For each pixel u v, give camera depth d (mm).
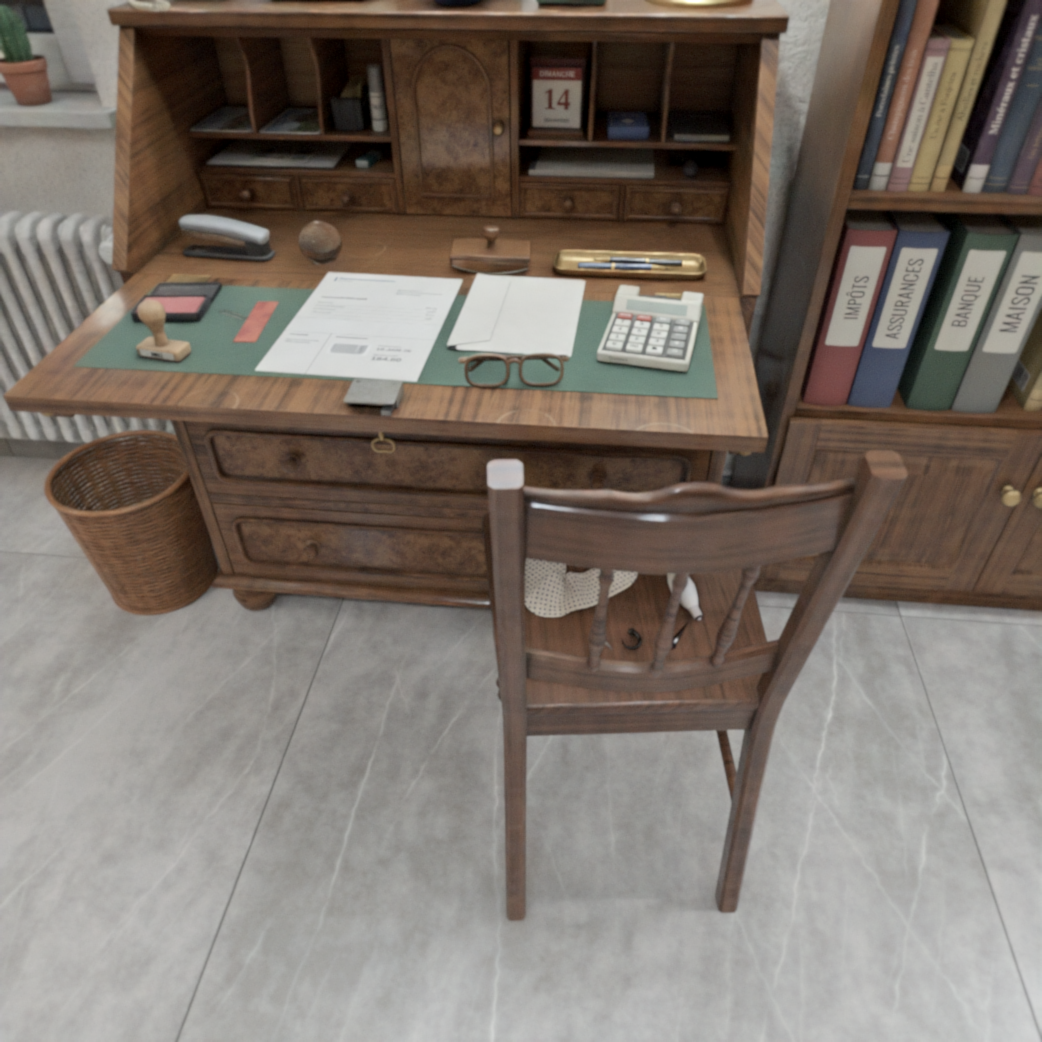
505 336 1084
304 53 1456
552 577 1143
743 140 1245
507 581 789
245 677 1623
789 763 1466
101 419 1915
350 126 1380
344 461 1462
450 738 1511
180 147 1369
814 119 1382
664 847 1348
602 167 1385
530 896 1288
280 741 1509
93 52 1521
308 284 1225
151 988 1190
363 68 1462
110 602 1784
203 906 1280
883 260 1298
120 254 1237
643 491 1434
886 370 1418
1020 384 1474
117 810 1406
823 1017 1154
